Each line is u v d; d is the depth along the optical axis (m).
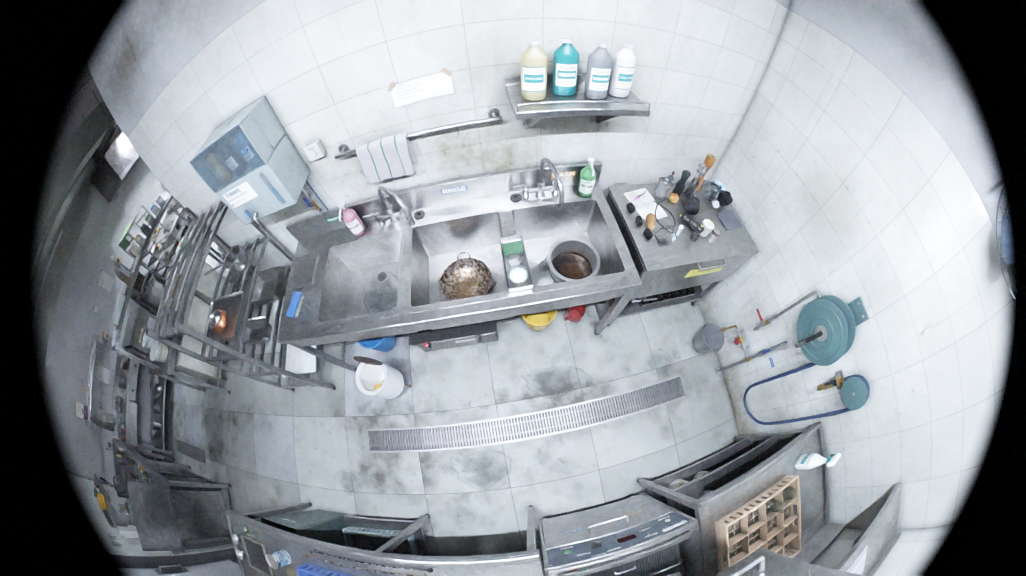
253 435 1.615
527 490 1.581
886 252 0.502
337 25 0.586
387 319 1.245
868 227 0.587
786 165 1.012
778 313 1.277
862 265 0.654
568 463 1.660
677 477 1.395
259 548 0.669
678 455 1.624
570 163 1.485
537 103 0.870
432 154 1.272
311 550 0.695
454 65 0.891
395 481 1.586
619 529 0.980
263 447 1.580
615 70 0.862
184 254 0.840
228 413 1.670
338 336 1.234
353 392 1.876
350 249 1.521
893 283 0.475
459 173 1.419
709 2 0.614
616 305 1.555
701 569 0.661
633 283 1.305
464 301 1.279
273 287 1.605
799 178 0.950
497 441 1.853
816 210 0.891
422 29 0.720
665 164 1.558
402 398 1.870
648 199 1.532
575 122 1.242
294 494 1.430
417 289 1.424
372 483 1.564
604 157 1.471
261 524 0.703
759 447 1.167
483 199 1.563
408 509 1.493
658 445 1.674
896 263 0.450
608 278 1.318
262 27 0.430
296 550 0.675
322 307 1.305
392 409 1.830
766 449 1.152
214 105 0.568
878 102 0.308
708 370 1.894
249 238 1.345
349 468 1.601
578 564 0.755
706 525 0.768
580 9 0.726
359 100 0.909
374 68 0.806
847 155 0.603
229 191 0.787
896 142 0.301
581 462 1.659
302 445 1.643
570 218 1.674
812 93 0.655
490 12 0.712
